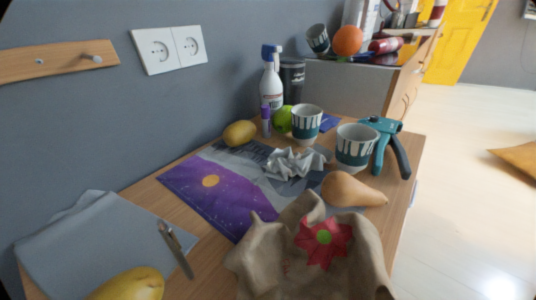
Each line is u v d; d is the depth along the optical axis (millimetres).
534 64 2677
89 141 376
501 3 2607
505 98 2708
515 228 1176
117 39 359
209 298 261
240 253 256
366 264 203
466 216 1248
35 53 284
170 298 263
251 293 255
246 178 445
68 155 360
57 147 346
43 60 292
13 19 267
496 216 1244
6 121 294
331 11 929
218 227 346
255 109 730
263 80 580
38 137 325
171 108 479
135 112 420
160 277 249
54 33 302
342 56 699
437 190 1425
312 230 256
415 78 1305
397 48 784
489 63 2921
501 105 2535
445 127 2144
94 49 329
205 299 260
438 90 3063
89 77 347
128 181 456
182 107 500
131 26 369
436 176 1541
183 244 319
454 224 1205
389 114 767
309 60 766
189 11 438
